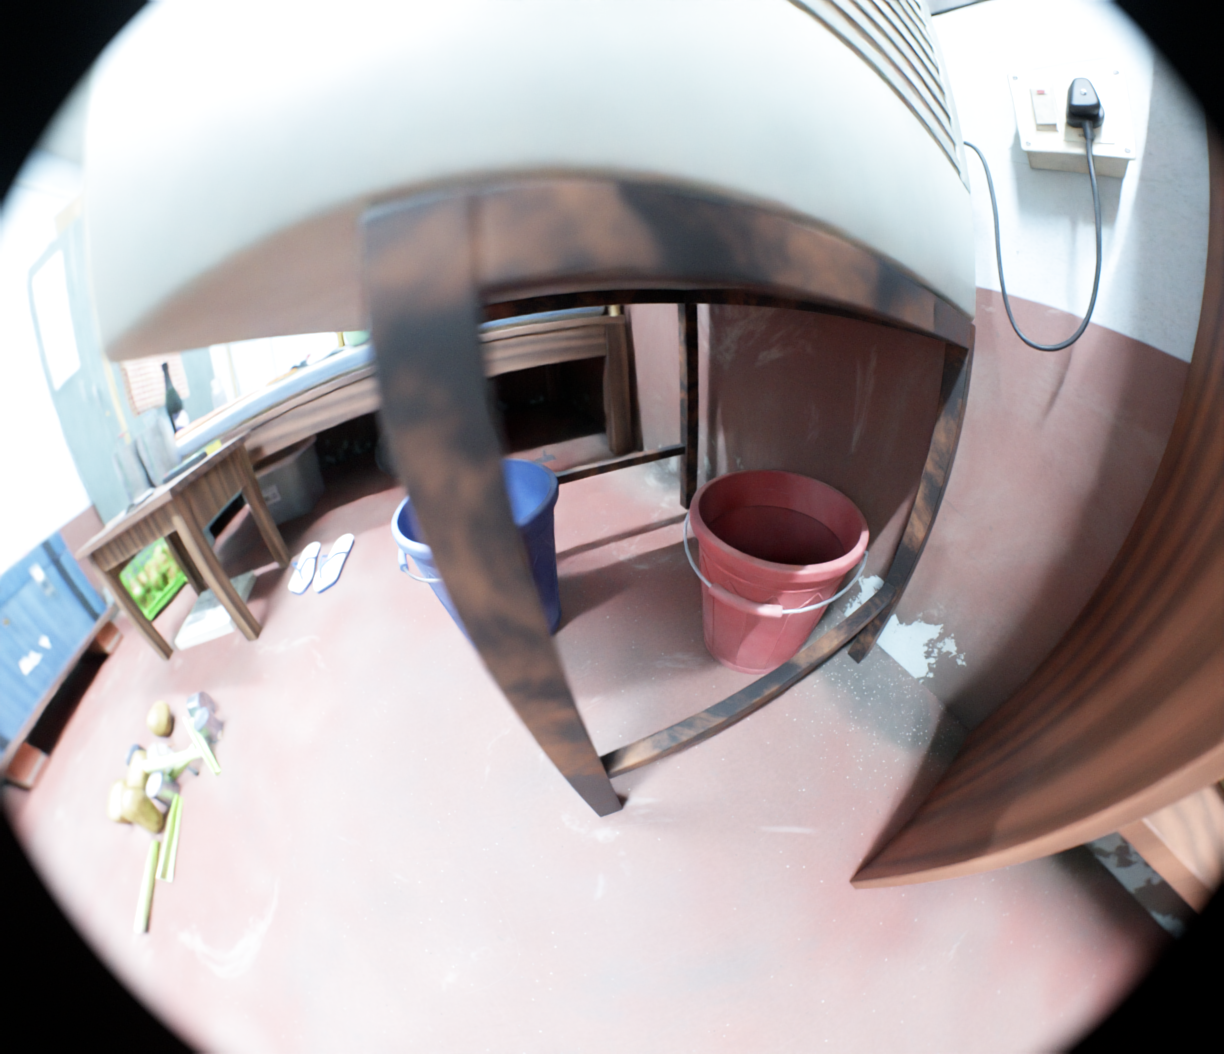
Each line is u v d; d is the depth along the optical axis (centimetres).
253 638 43.6
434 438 7.7
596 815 30.0
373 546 78.1
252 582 60.2
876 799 25.0
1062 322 10.8
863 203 9.0
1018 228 10.3
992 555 26.3
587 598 62.9
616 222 7.0
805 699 41.4
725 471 78.1
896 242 10.8
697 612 58.7
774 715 40.2
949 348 22.4
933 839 12.1
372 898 13.0
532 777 34.3
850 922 11.6
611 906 19.1
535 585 11.1
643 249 7.6
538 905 18.5
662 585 64.9
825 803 27.0
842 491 49.7
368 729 35.8
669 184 7.0
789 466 59.6
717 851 24.7
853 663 44.8
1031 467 19.6
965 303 17.0
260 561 70.4
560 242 6.7
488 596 10.4
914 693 36.7
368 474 122.2
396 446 7.3
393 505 96.9
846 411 44.8
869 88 5.2
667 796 32.0
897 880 10.8
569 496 94.7
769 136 6.5
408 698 42.5
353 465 135.0
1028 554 21.0
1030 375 16.9
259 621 49.4
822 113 6.1
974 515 28.5
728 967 10.7
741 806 29.5
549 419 155.4
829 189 8.2
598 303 55.6
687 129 5.8
